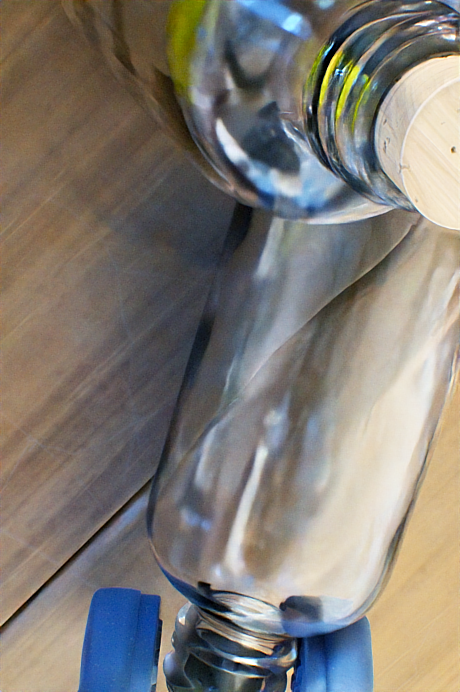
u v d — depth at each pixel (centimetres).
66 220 25.5
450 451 29.4
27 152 24.9
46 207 25.3
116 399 27.0
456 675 31.5
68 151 25.1
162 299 26.5
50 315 26.1
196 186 25.9
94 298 26.2
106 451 27.3
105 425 27.1
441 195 15.4
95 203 25.5
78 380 26.7
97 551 28.1
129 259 26.1
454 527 30.1
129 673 25.5
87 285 26.1
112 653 25.9
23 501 27.3
